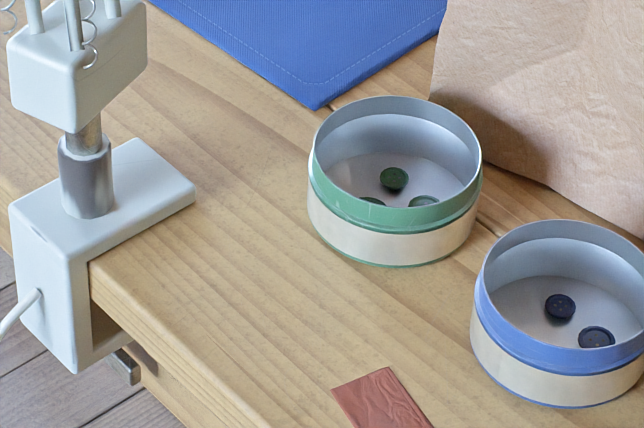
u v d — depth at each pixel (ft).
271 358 2.584
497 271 2.668
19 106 2.523
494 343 2.520
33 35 2.462
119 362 2.988
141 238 2.753
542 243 2.676
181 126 2.953
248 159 2.901
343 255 2.748
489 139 2.897
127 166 2.816
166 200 2.764
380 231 2.672
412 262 2.720
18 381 5.742
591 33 2.698
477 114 2.904
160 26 3.150
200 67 3.070
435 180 2.877
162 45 3.110
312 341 2.613
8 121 2.941
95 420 5.640
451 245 2.737
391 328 2.640
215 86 3.034
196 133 2.942
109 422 5.637
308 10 3.197
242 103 3.004
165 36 3.129
